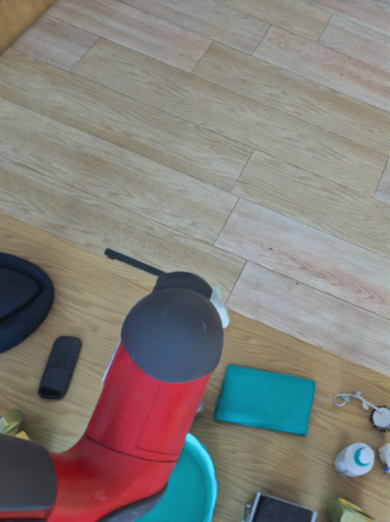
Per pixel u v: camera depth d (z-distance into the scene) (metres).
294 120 2.177
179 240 1.838
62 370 0.897
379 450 0.913
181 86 2.154
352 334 1.791
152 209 1.875
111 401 0.484
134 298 0.984
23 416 0.832
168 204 1.895
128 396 0.481
